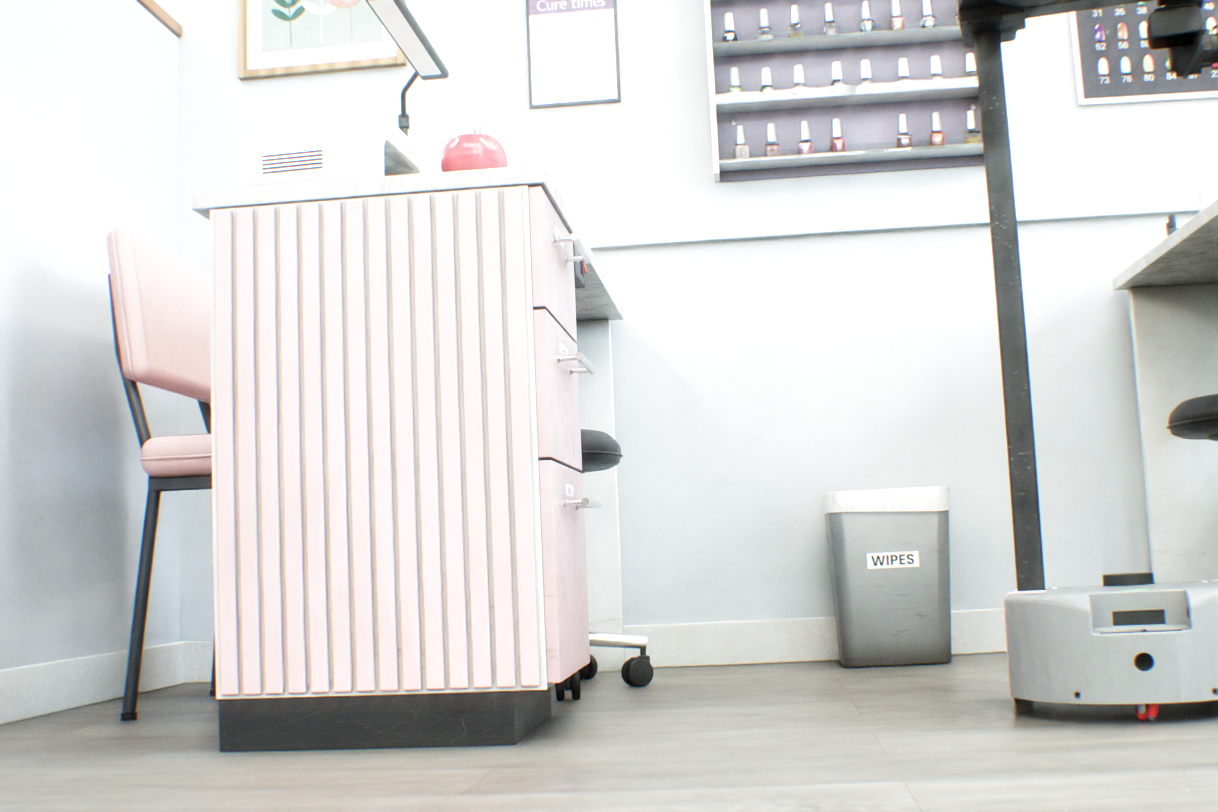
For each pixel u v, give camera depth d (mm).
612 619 2796
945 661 2578
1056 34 2895
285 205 1833
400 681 1754
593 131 2968
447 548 1760
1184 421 2346
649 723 1897
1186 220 2826
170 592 2893
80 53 2604
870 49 2923
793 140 2917
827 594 2814
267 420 1801
